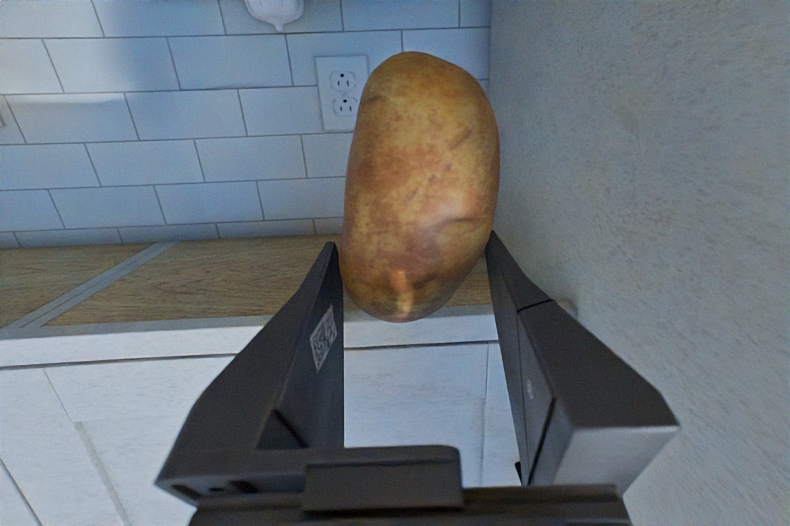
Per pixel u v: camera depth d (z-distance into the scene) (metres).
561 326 0.099
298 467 0.077
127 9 0.509
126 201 0.610
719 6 0.172
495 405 0.360
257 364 0.099
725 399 0.181
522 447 0.125
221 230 0.636
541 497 0.075
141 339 0.318
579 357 0.091
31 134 0.566
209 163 0.592
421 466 0.076
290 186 0.611
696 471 0.204
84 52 0.527
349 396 0.349
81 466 0.369
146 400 0.342
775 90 0.149
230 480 0.079
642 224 0.232
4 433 0.349
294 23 0.522
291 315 0.112
